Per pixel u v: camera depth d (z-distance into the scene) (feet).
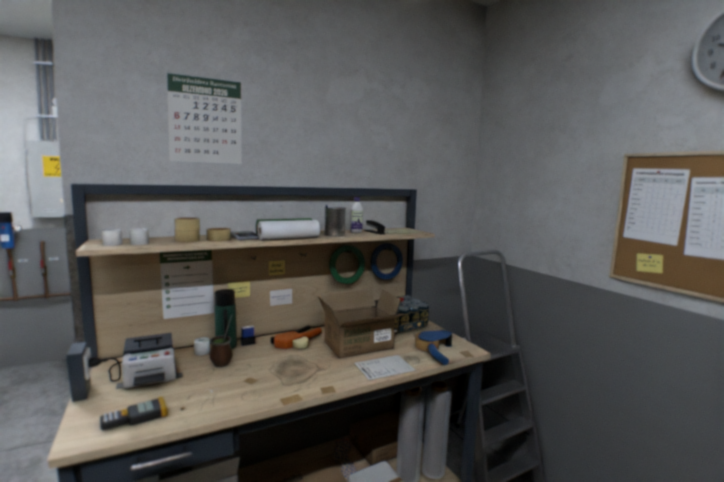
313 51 5.977
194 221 4.902
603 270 5.711
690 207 4.645
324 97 6.175
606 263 5.666
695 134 4.587
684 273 4.737
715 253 4.435
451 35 7.163
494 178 7.538
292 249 6.142
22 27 8.794
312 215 6.378
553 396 6.554
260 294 5.999
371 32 6.390
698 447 4.662
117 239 4.503
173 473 5.247
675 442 4.897
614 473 5.633
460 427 8.551
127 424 3.736
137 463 3.532
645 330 5.211
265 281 6.007
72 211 4.801
